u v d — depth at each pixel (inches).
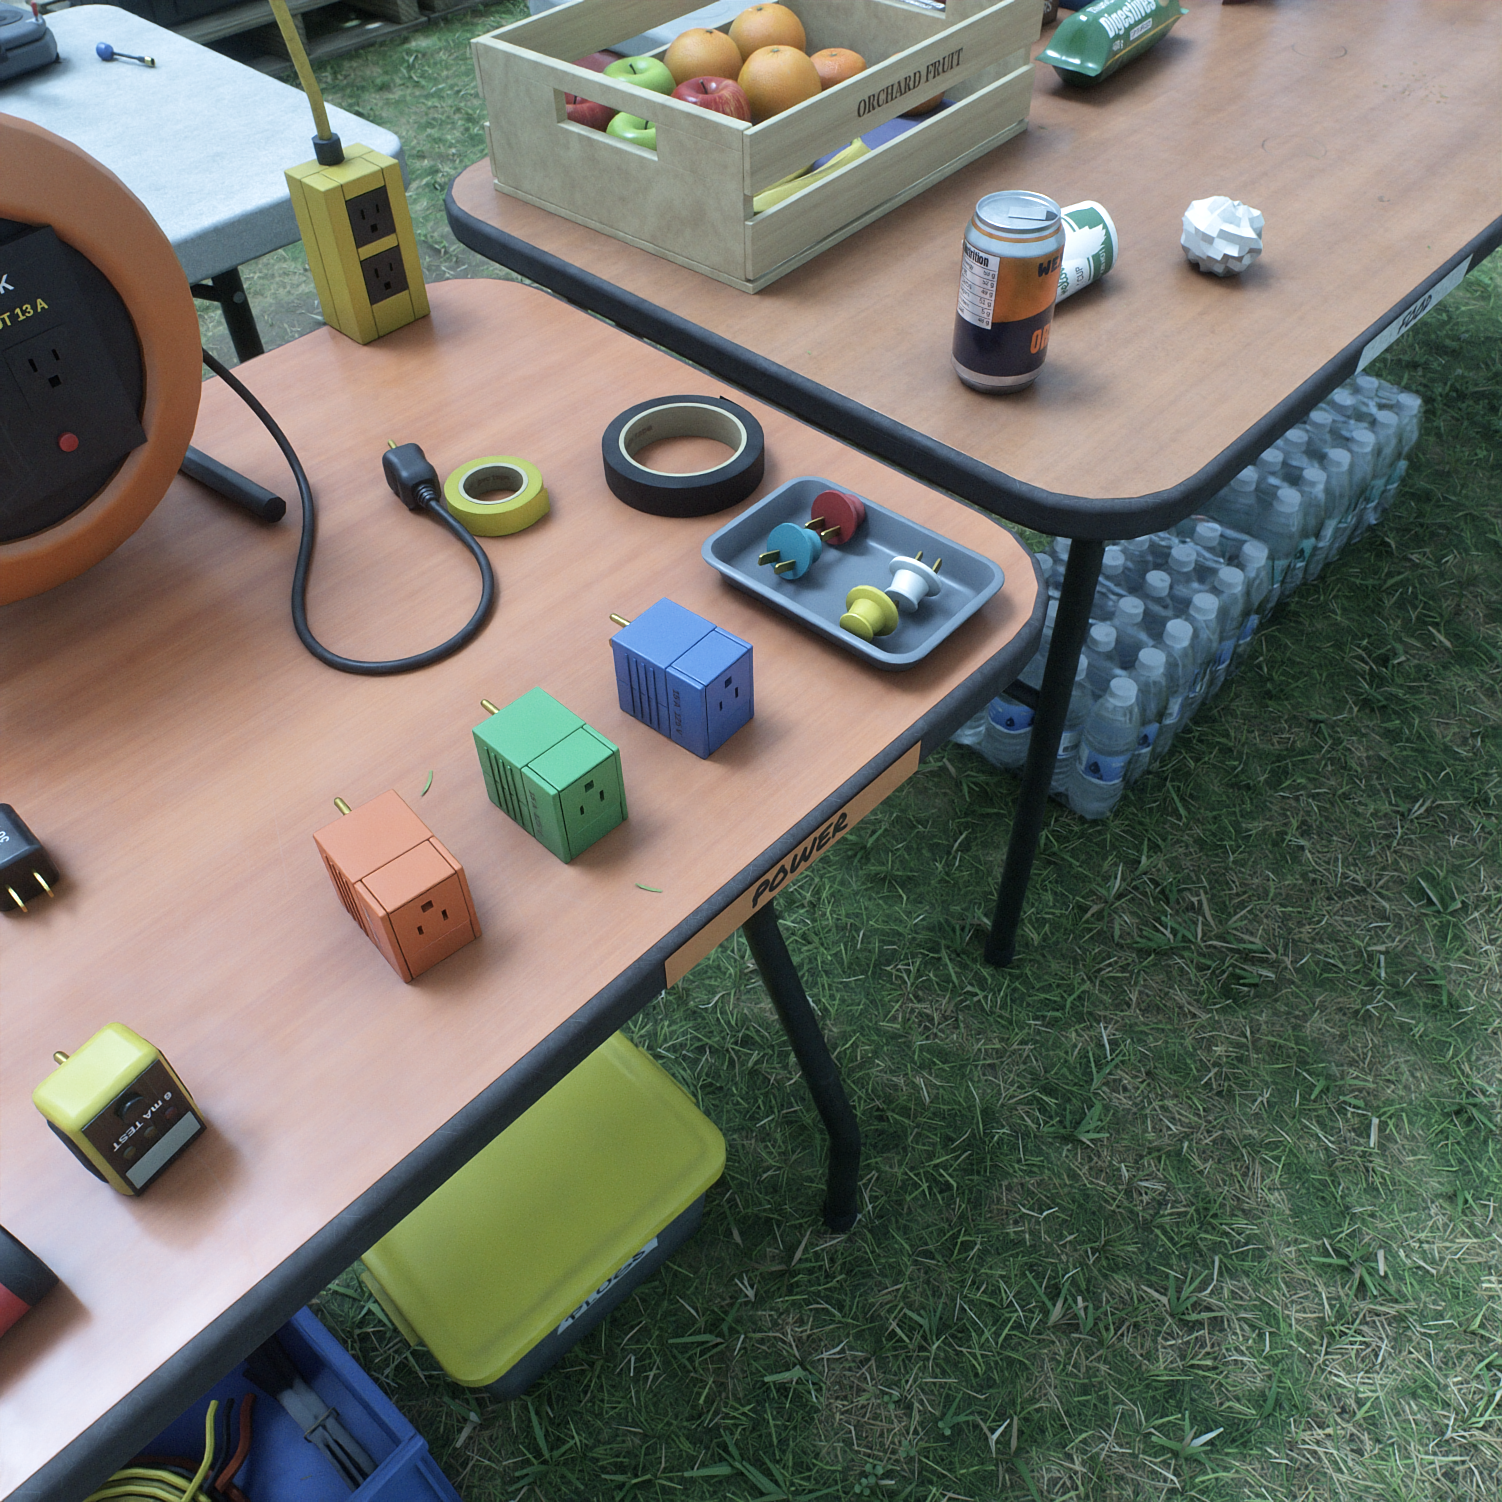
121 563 31.77
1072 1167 51.37
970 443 34.62
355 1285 48.69
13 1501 17.98
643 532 32.27
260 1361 46.04
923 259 41.53
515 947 23.99
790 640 29.51
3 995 23.47
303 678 28.93
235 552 31.99
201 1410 45.53
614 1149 45.70
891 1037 55.41
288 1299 20.20
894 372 37.05
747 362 37.95
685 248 40.91
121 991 23.48
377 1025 22.92
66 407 26.93
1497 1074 53.80
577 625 29.97
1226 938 58.54
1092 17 48.72
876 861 61.81
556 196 43.51
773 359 37.62
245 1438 44.33
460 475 32.78
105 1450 18.62
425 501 32.18
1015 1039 54.62
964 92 48.51
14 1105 21.99
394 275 38.03
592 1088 47.31
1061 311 39.20
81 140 48.84
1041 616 30.08
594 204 42.51
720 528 32.33
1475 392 87.99
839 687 28.46
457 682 28.76
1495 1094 53.19
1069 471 33.71
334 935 24.24
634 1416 45.47
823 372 37.11
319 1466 44.27
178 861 25.48
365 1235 20.95
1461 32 54.01
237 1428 45.12
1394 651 70.99
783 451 34.51
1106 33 48.69
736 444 34.28
